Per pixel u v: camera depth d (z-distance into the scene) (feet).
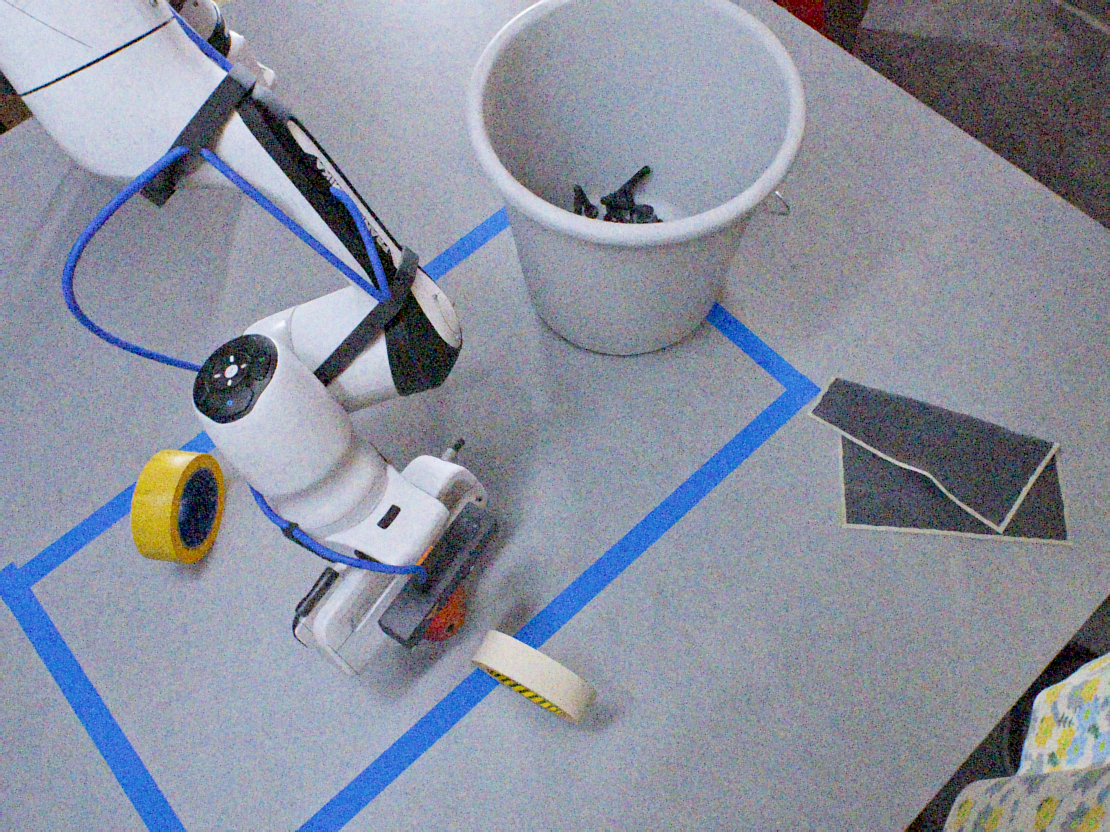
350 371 2.160
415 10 3.934
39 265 3.410
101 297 3.339
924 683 2.660
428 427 3.069
